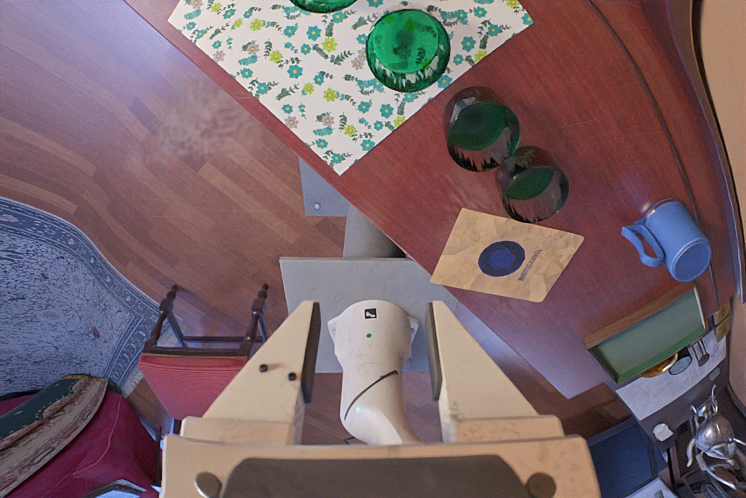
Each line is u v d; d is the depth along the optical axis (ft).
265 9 1.310
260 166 4.880
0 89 3.930
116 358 7.042
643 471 10.883
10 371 7.116
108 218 5.057
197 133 4.531
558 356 2.743
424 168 1.792
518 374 8.011
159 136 4.465
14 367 7.049
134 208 5.048
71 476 6.224
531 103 1.638
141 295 6.021
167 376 4.798
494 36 1.456
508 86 1.589
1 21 3.616
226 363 4.892
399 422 2.169
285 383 0.383
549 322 2.512
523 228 2.028
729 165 1.697
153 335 5.158
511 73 1.556
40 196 4.667
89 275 5.642
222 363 4.886
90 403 6.955
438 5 1.372
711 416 4.138
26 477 6.141
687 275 1.864
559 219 2.019
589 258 2.198
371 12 1.374
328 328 2.827
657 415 4.505
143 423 8.755
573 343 2.664
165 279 5.877
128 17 3.457
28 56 3.730
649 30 1.377
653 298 2.446
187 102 4.262
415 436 2.157
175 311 6.307
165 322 6.429
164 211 5.145
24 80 3.854
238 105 4.383
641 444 9.182
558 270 2.226
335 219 5.435
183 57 3.851
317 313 0.457
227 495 0.171
